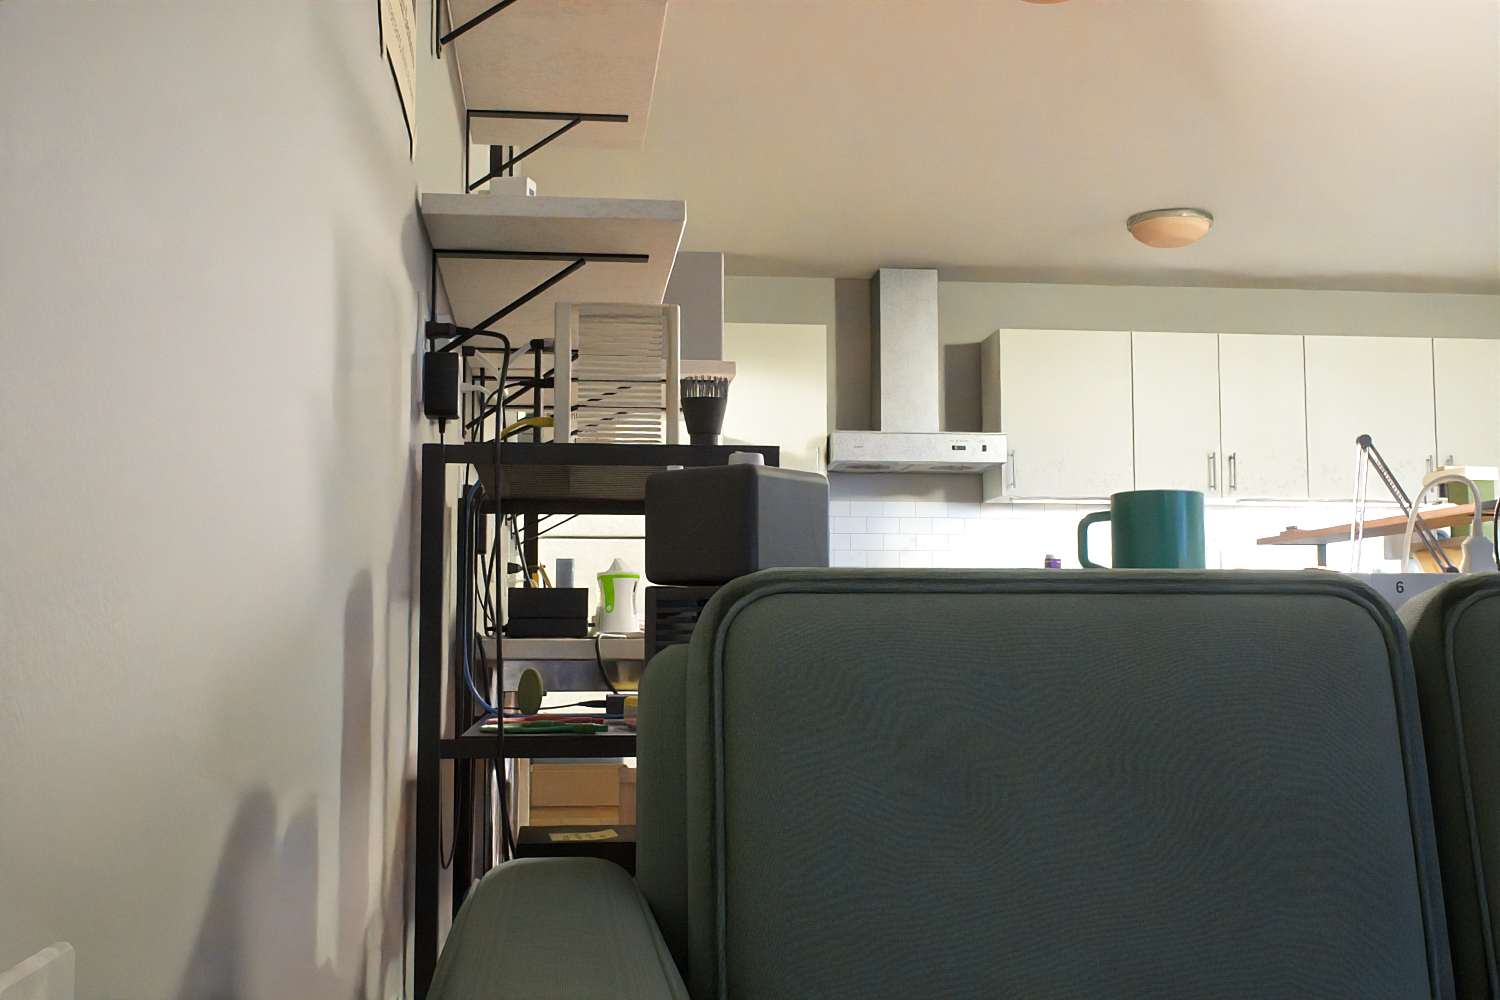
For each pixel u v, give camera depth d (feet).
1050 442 24.061
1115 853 3.202
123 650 1.840
